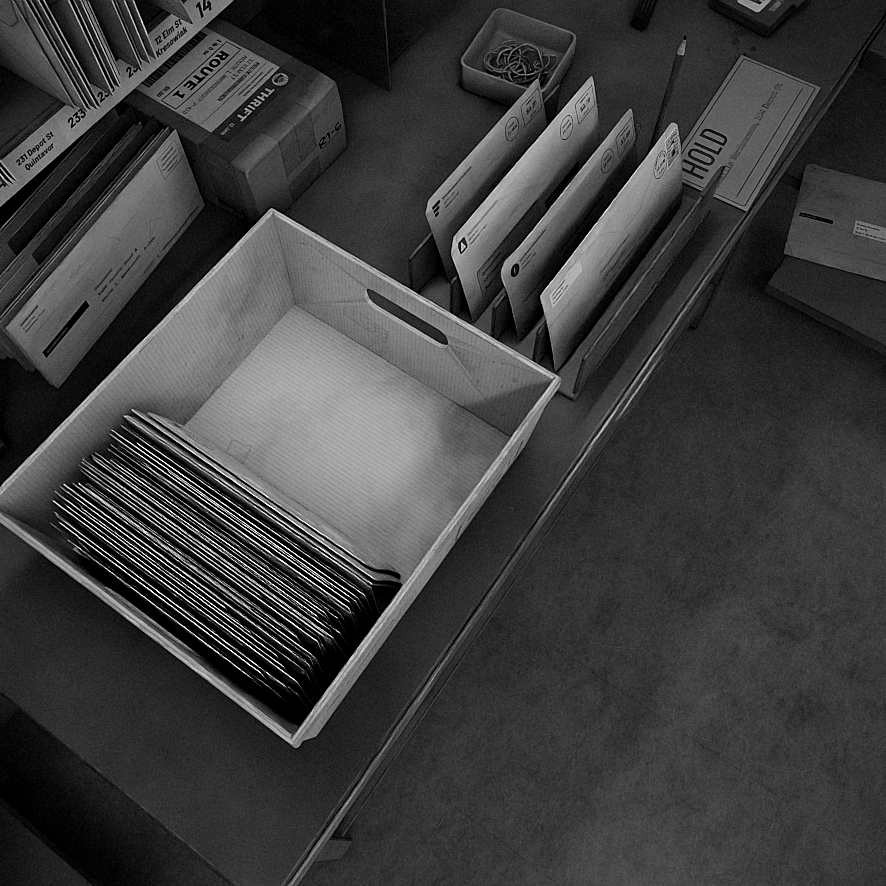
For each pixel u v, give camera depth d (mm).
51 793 1400
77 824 1381
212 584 639
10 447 793
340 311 807
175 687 706
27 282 749
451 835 1375
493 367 724
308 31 973
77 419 675
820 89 973
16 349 792
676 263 877
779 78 977
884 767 1417
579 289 781
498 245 817
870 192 1689
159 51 623
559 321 774
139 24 568
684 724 1444
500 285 851
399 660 715
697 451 1647
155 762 683
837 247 1635
